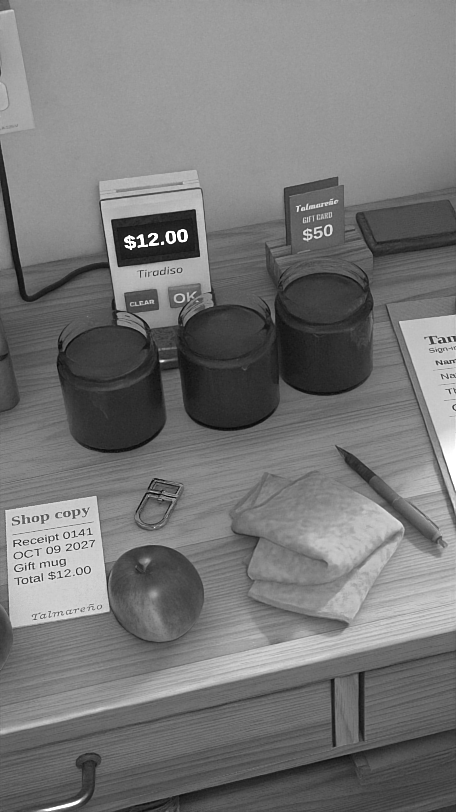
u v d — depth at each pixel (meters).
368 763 1.515
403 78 1.317
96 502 1.068
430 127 1.361
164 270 1.177
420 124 1.356
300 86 1.296
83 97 1.251
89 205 1.328
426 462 1.079
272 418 1.133
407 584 0.982
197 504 1.061
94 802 1.029
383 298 1.252
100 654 0.952
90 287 1.299
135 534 1.040
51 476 1.097
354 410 1.134
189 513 1.054
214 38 1.243
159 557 0.931
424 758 1.535
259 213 1.380
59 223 1.333
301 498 1.015
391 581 0.985
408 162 1.382
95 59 1.230
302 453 1.097
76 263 1.332
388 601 0.971
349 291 1.137
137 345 1.100
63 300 1.285
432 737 1.535
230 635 0.957
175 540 1.032
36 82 1.231
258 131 1.318
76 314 1.266
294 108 1.310
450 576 0.985
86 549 1.029
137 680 0.932
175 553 0.939
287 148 1.338
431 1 1.270
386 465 1.080
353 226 1.288
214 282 1.291
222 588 0.991
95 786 1.015
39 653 0.956
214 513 1.052
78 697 0.924
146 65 1.245
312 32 1.262
